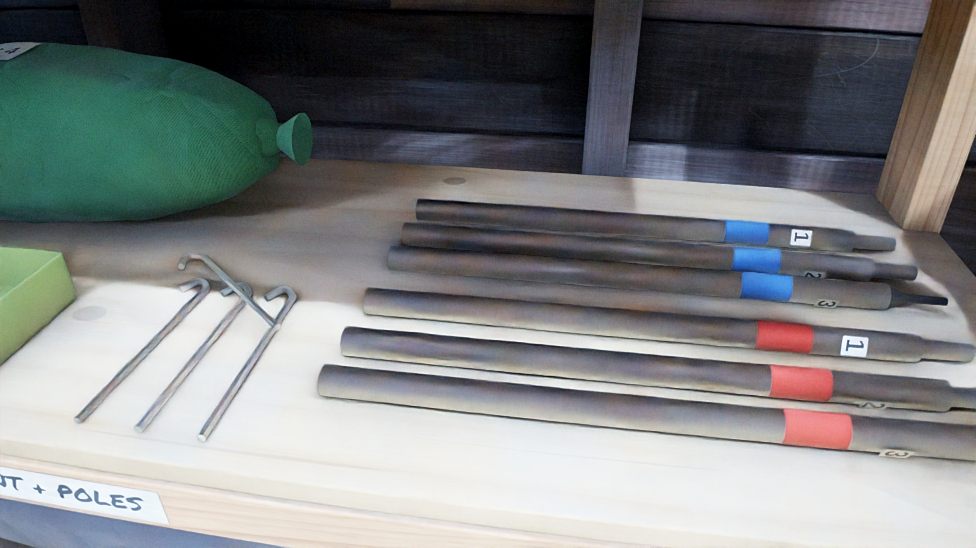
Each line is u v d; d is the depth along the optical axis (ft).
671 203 2.389
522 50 2.741
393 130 3.013
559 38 2.694
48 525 2.506
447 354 1.578
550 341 1.702
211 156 2.060
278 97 3.003
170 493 1.378
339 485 1.306
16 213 2.187
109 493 1.411
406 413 1.479
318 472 1.333
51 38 3.011
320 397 1.522
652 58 2.678
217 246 2.117
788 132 2.741
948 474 1.319
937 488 1.289
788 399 1.516
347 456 1.370
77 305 1.832
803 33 2.538
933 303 1.790
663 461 1.360
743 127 2.760
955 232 2.841
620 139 2.546
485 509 1.268
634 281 1.870
